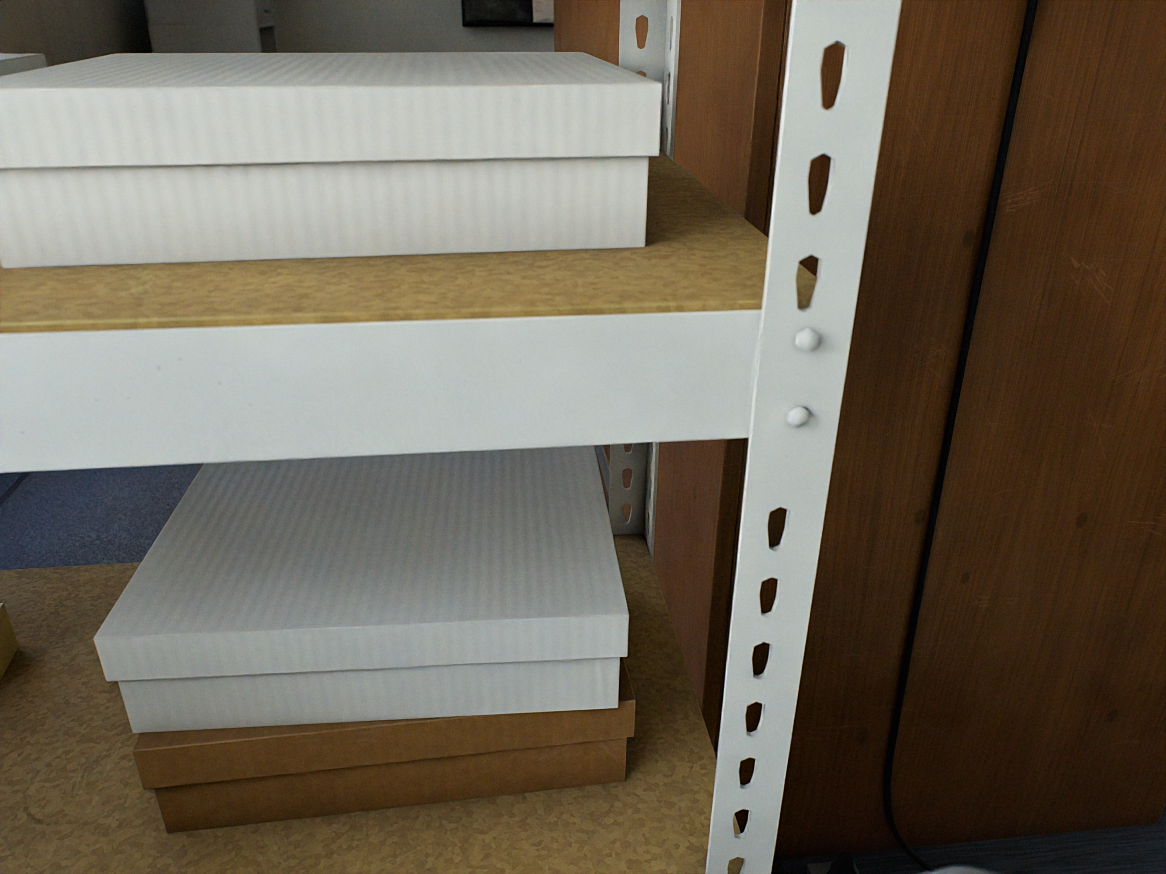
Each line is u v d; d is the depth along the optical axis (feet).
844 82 1.067
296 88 1.248
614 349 1.198
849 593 3.102
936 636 3.237
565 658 1.742
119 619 1.685
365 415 1.200
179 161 1.268
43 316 1.120
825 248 1.157
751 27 2.325
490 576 1.815
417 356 1.171
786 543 1.360
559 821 1.876
